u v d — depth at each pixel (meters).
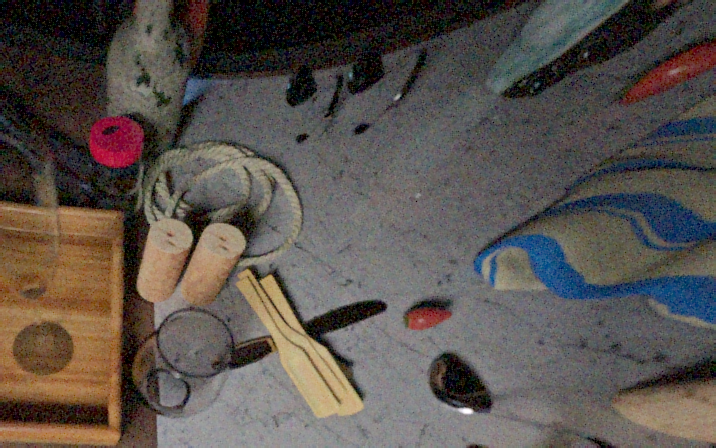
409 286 0.474
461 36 0.606
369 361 0.432
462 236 0.502
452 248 0.495
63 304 0.426
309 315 0.451
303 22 1.242
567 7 0.532
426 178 0.535
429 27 0.637
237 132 0.560
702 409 0.402
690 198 0.473
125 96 0.447
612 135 0.541
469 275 0.481
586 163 0.530
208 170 0.516
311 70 0.608
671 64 0.535
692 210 0.472
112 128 0.418
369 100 0.583
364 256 0.489
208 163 0.535
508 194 0.522
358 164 0.545
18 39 0.606
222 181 0.524
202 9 0.515
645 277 0.446
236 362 0.411
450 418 0.411
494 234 0.502
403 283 0.476
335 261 0.484
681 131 0.529
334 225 0.506
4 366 0.391
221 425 0.390
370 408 0.410
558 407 0.422
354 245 0.495
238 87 0.591
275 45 1.270
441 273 0.482
